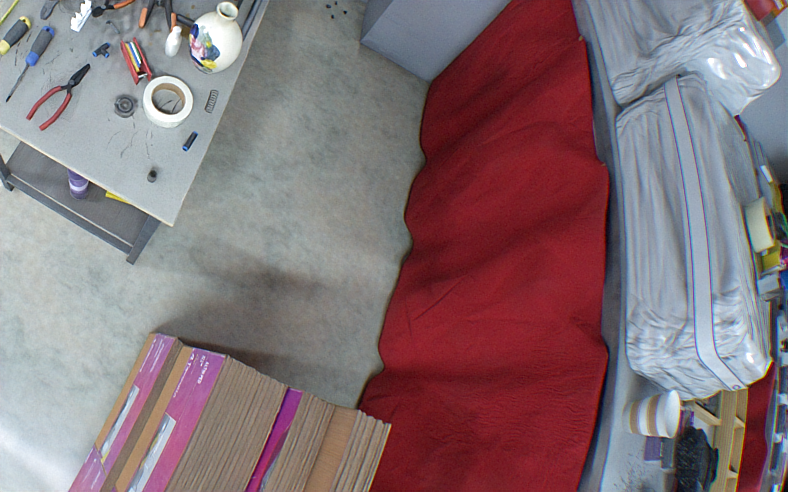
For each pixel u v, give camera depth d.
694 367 0.287
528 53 1.076
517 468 0.520
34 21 1.004
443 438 0.777
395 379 1.118
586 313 0.571
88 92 0.922
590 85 0.797
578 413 0.462
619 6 0.731
